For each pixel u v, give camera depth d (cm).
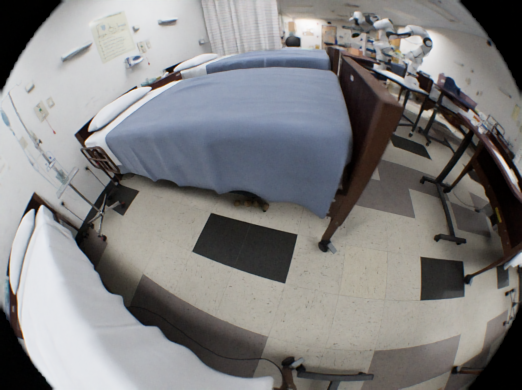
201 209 114.0
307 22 659.3
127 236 106.2
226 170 57.7
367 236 88.3
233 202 114.6
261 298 76.6
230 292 79.8
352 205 51.5
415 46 234.7
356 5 226.8
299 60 118.1
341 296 71.3
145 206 122.5
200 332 66.6
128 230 109.5
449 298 47.2
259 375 51.0
